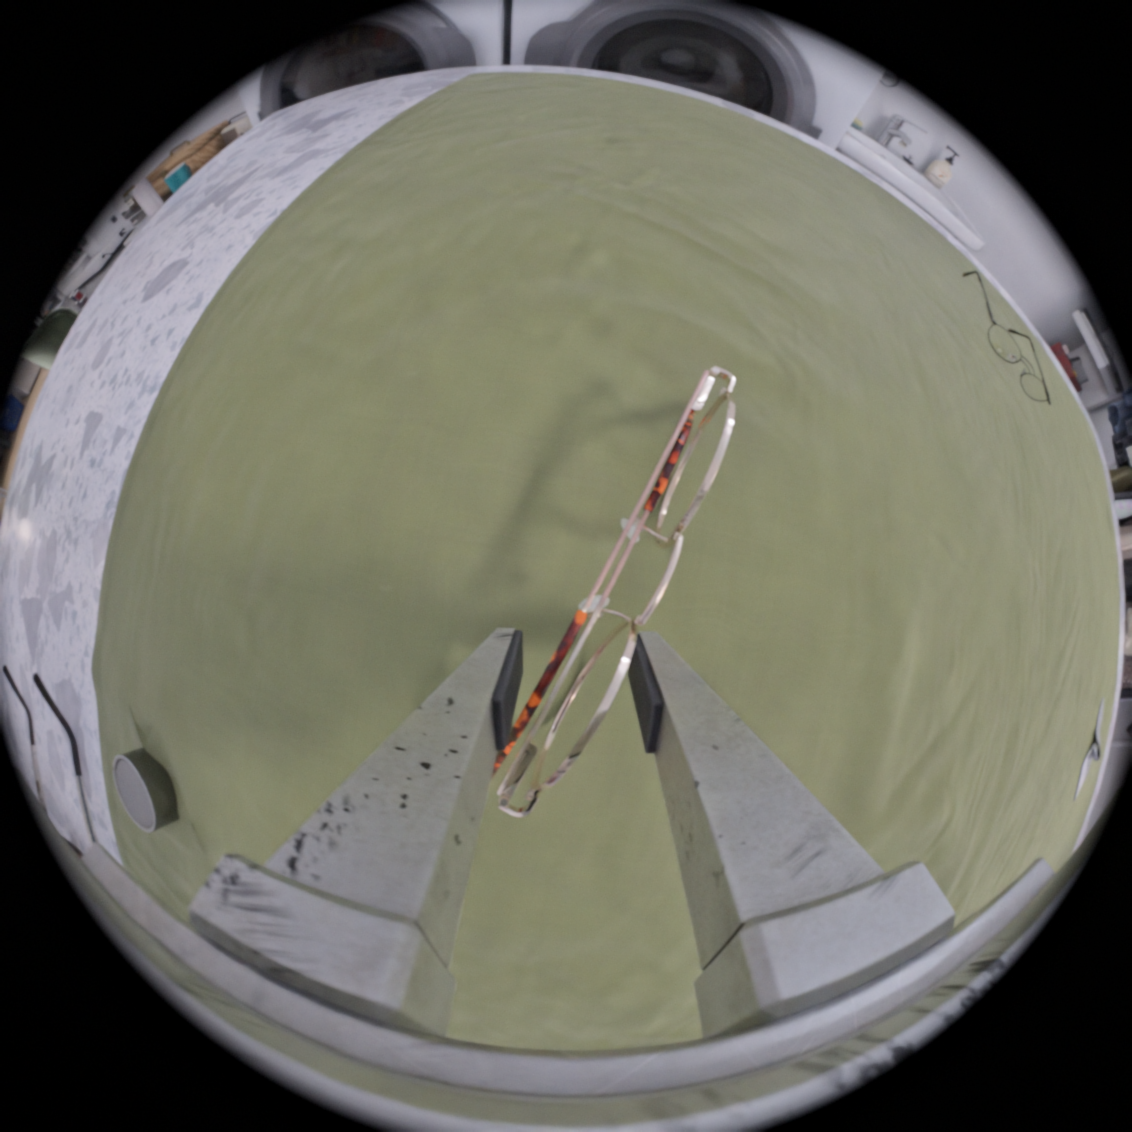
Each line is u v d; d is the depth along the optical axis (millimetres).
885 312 162
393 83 184
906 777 125
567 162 156
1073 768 148
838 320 154
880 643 128
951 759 129
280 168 147
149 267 126
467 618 120
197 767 98
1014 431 172
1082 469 210
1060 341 537
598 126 169
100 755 89
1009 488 159
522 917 107
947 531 144
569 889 110
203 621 109
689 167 166
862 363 151
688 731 60
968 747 131
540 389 131
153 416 115
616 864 113
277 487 119
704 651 125
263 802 103
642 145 167
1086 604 172
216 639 109
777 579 130
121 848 79
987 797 129
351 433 124
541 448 128
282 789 105
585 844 113
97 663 94
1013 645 143
